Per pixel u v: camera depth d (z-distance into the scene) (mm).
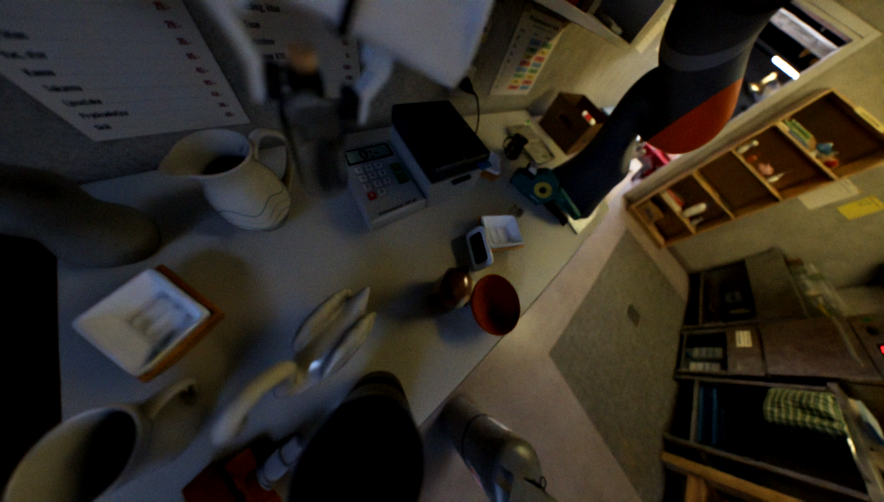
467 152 440
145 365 205
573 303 1709
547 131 1032
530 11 551
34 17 175
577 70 990
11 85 192
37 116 216
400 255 427
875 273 1601
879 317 1094
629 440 1330
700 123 383
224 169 287
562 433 1201
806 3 1436
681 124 400
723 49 273
